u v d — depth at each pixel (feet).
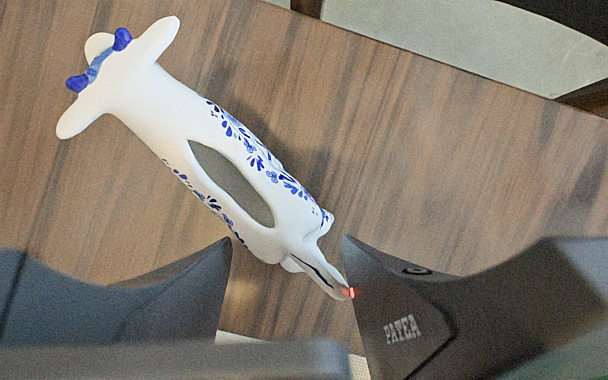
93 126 0.648
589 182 0.673
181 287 0.270
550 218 0.677
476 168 0.667
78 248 0.663
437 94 0.656
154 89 0.353
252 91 0.649
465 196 0.670
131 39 0.333
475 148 0.664
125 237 0.664
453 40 3.063
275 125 0.654
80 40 0.637
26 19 0.633
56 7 0.632
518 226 0.677
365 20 3.037
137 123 0.367
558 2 0.763
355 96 0.653
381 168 0.664
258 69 0.647
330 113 0.655
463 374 0.178
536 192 0.673
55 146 0.649
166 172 0.657
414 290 0.232
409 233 0.673
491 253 0.679
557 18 0.807
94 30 0.636
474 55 3.075
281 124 0.654
